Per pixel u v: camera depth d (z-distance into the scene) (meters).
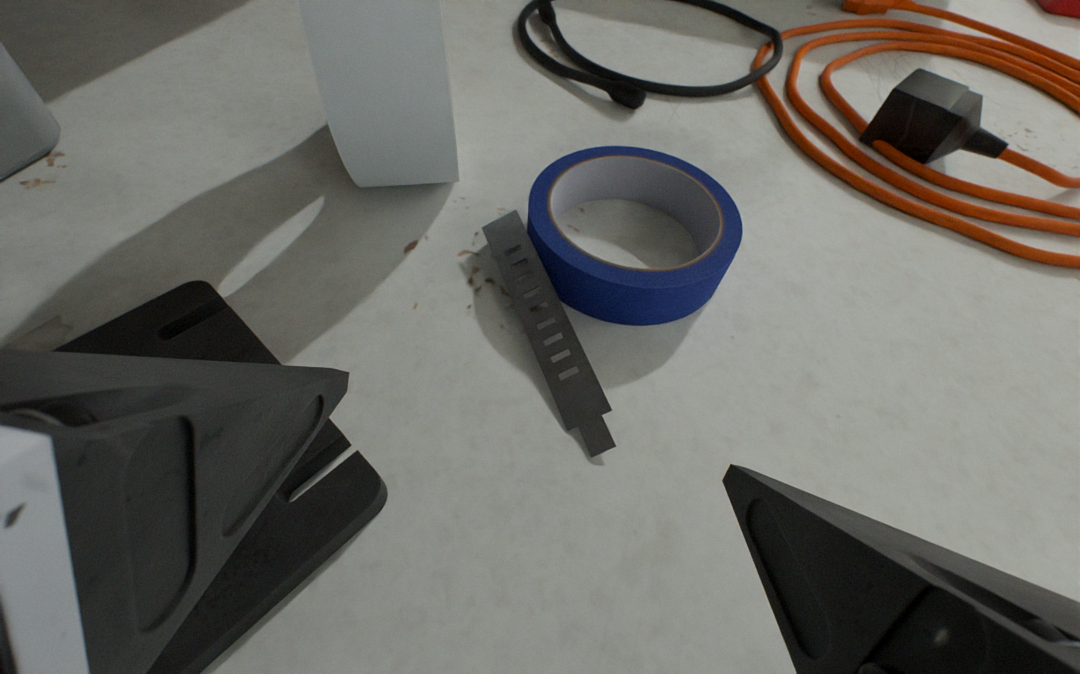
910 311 0.213
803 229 0.243
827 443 0.172
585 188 0.237
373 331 0.190
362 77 0.166
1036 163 0.259
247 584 0.127
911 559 0.065
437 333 0.191
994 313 0.215
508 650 0.130
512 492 0.155
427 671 0.126
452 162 0.202
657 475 0.162
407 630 0.131
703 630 0.135
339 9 0.156
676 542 0.149
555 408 0.174
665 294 0.183
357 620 0.132
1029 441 0.177
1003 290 0.224
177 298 0.182
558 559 0.144
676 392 0.181
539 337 0.185
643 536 0.150
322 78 0.164
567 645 0.131
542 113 0.295
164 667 0.115
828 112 0.315
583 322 0.199
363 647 0.129
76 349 0.166
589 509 0.154
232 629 0.122
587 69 0.327
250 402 0.061
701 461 0.165
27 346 0.177
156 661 0.116
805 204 0.255
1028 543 0.155
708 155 0.277
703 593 0.141
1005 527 0.158
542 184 0.212
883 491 0.163
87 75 0.291
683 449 0.168
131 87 0.286
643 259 0.223
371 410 0.170
